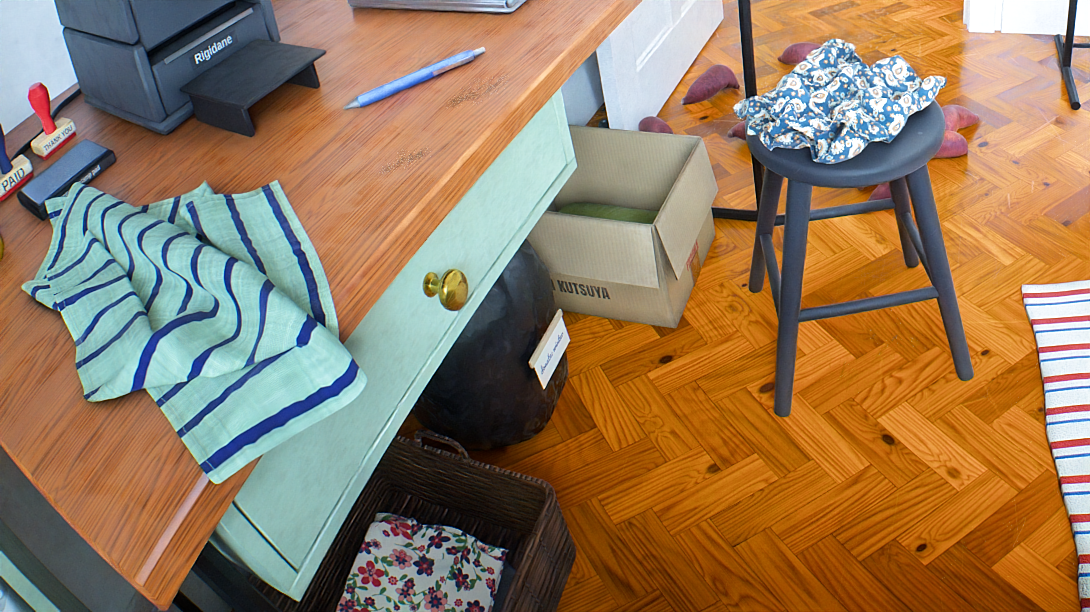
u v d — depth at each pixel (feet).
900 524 3.049
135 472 0.556
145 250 0.917
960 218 5.299
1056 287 4.592
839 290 4.570
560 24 2.194
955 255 4.926
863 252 4.922
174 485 0.579
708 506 3.049
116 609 0.953
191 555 0.528
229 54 1.613
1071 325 4.280
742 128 5.992
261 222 1.173
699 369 3.873
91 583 0.897
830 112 3.600
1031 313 4.377
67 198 0.983
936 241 3.664
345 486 1.003
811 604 2.616
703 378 3.815
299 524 0.842
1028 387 3.878
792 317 3.508
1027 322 4.355
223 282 0.915
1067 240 5.086
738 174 5.674
